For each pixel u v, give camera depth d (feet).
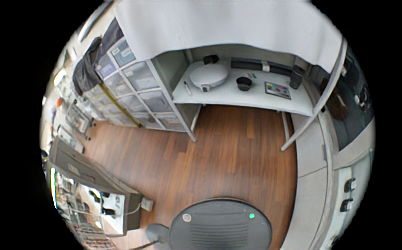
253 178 2.481
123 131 3.977
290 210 1.824
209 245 1.240
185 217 1.545
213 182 2.608
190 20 0.551
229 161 2.789
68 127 5.041
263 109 3.342
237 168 2.672
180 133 3.410
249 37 0.651
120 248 1.407
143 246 1.176
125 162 3.253
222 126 3.288
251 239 1.182
